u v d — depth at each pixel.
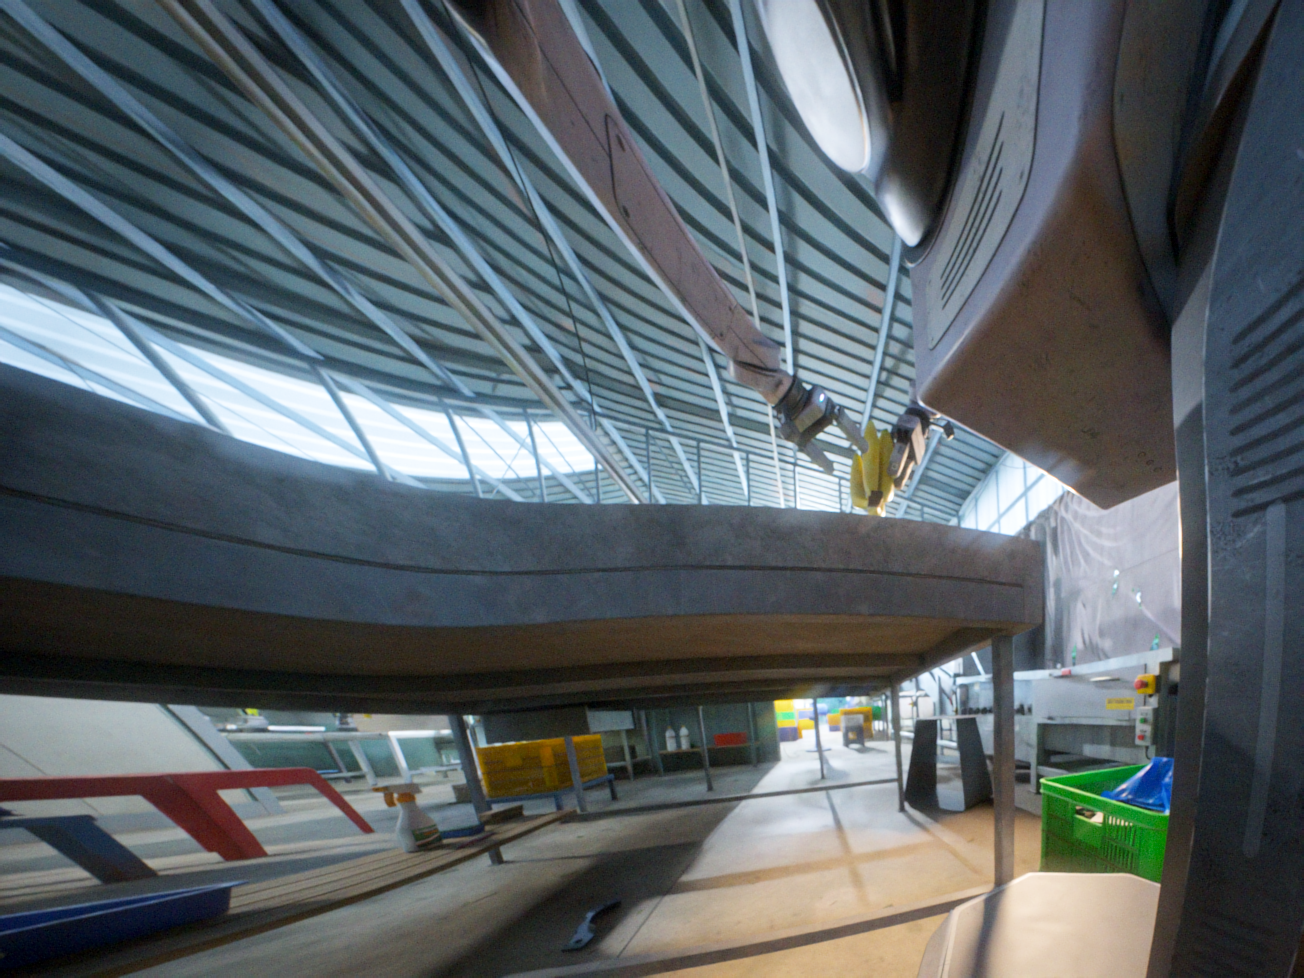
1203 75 0.169
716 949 0.496
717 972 0.683
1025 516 4.218
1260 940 0.169
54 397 0.220
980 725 2.643
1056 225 0.151
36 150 2.832
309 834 1.786
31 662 0.544
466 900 0.939
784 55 0.175
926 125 0.179
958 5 0.165
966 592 0.445
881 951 0.750
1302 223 0.119
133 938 0.557
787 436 0.479
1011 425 0.292
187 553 0.232
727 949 0.500
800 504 6.386
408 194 2.726
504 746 1.627
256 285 3.114
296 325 3.267
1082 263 0.163
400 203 2.754
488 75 2.205
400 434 3.941
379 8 2.214
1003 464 4.540
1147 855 0.682
